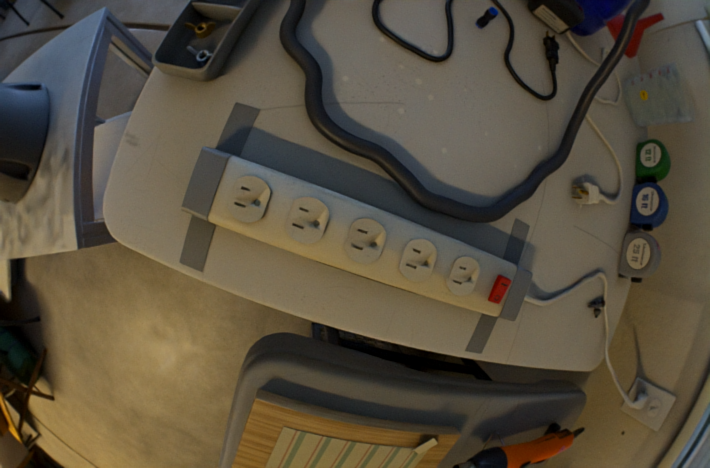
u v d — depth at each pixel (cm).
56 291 81.2
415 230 21.6
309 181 22.9
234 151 21.8
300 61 20.8
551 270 27.3
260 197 19.6
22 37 55.4
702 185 20.2
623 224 29.6
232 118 21.5
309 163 22.8
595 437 28.5
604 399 31.8
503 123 25.1
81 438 84.1
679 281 24.1
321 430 22.9
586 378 38.9
